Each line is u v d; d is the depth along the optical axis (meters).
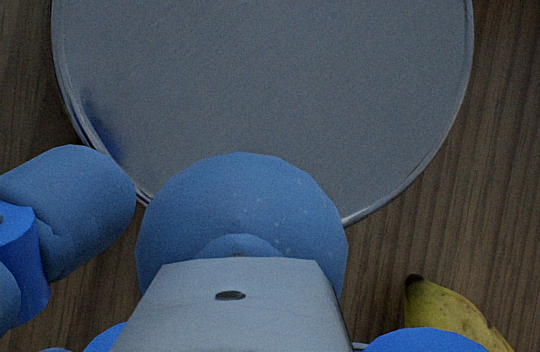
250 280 0.064
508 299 0.333
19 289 0.127
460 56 0.210
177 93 0.191
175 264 0.074
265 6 0.194
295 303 0.059
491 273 0.329
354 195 0.207
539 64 0.323
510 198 0.327
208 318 0.054
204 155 0.195
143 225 0.079
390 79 0.205
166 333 0.052
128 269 0.289
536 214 0.331
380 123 0.206
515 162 0.326
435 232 0.320
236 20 0.193
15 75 0.271
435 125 0.210
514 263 0.331
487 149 0.321
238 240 0.074
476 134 0.319
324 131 0.202
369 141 0.206
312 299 0.061
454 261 0.324
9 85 0.271
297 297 0.060
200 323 0.053
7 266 0.127
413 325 0.298
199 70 0.192
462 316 0.295
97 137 0.188
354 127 0.205
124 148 0.190
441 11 0.207
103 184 0.143
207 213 0.075
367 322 0.317
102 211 0.142
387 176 0.209
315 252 0.076
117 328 0.108
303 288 0.064
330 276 0.077
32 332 0.283
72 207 0.138
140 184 0.192
